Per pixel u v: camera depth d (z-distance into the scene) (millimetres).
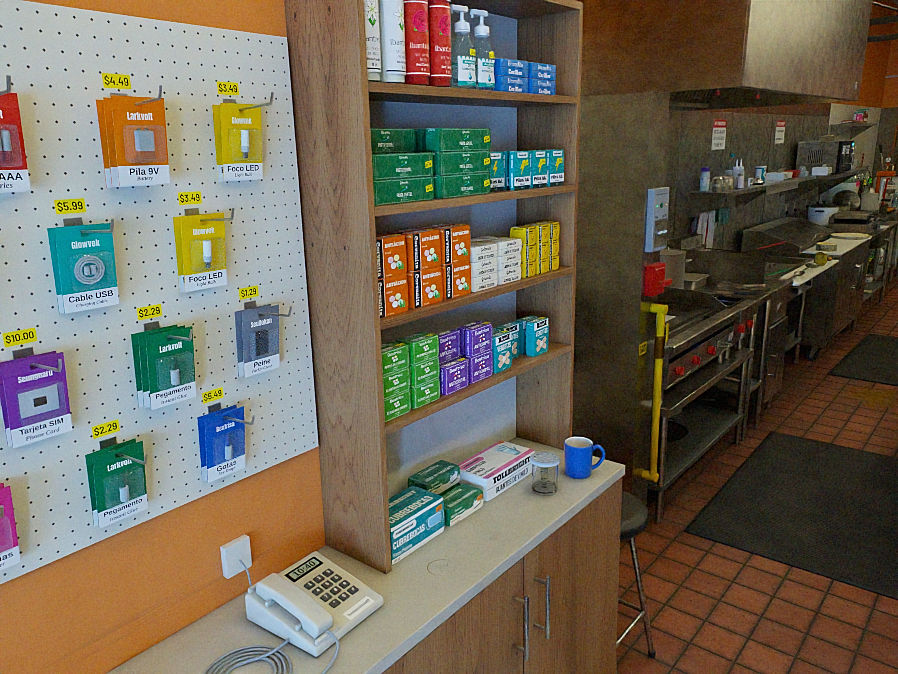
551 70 1832
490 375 1817
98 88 1138
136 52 1176
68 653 1251
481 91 1589
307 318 1534
